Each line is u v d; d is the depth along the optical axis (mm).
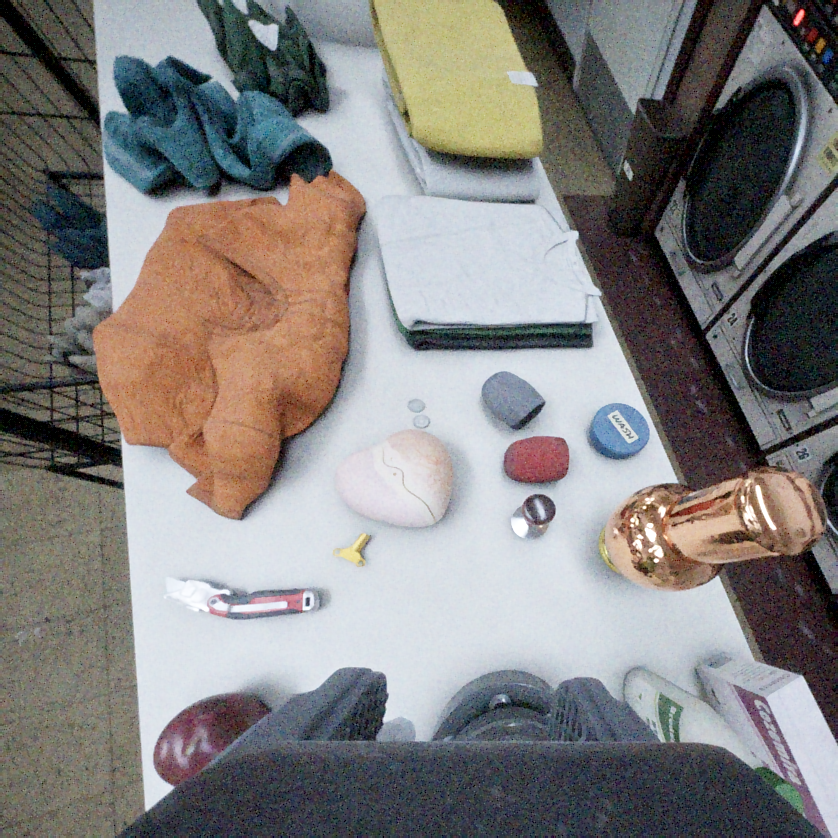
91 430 1091
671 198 1668
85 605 968
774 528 195
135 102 413
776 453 1503
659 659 411
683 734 272
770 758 334
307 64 492
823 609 1483
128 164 434
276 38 500
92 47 1496
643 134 1490
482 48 477
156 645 316
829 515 1324
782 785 205
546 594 404
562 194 1874
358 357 438
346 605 357
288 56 508
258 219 398
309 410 382
